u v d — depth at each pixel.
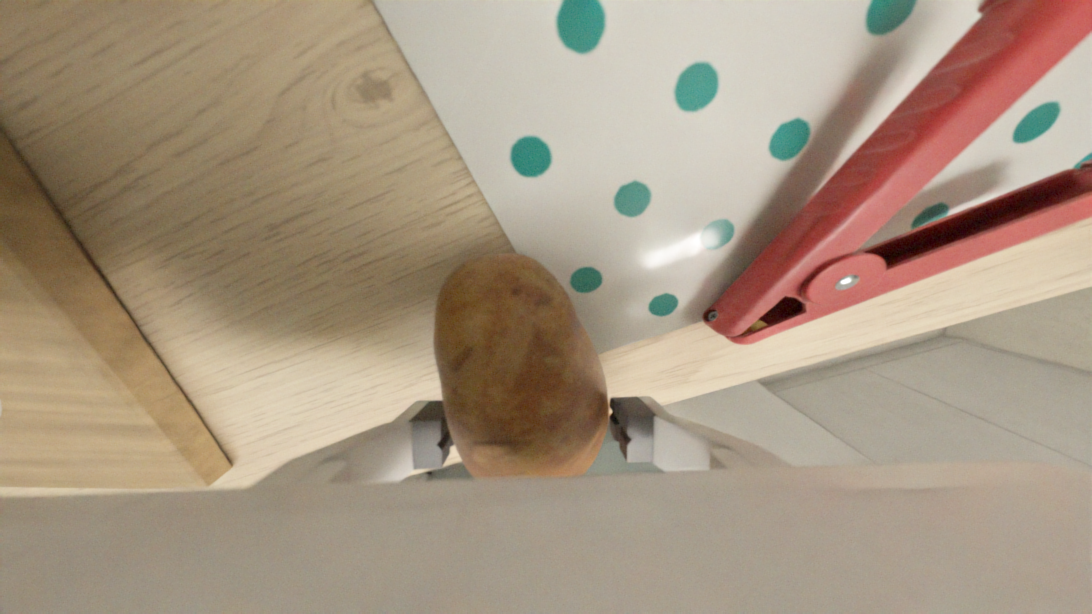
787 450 0.816
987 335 0.985
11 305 0.072
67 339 0.078
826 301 0.078
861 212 0.064
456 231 0.082
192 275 0.084
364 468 0.057
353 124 0.067
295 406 0.116
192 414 0.111
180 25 0.057
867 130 0.073
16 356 0.080
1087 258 0.102
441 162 0.072
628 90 0.066
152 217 0.075
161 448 0.105
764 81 0.066
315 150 0.069
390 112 0.066
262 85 0.062
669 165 0.075
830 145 0.075
